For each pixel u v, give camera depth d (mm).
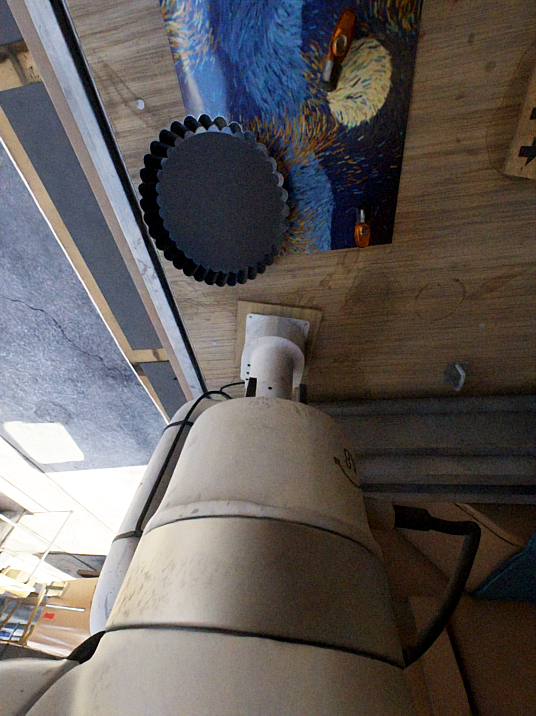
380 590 67
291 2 315
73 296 1188
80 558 3651
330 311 552
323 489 88
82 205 544
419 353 596
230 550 60
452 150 384
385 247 469
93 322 1264
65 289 1170
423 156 391
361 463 563
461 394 658
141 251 508
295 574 58
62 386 1555
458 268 481
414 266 485
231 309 567
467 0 305
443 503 649
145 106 382
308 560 60
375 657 57
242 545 61
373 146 387
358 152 393
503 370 606
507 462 525
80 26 340
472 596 734
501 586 658
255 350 521
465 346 576
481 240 451
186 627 53
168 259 471
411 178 407
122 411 1651
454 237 451
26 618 7772
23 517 2882
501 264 471
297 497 82
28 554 3731
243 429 101
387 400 685
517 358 584
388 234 455
